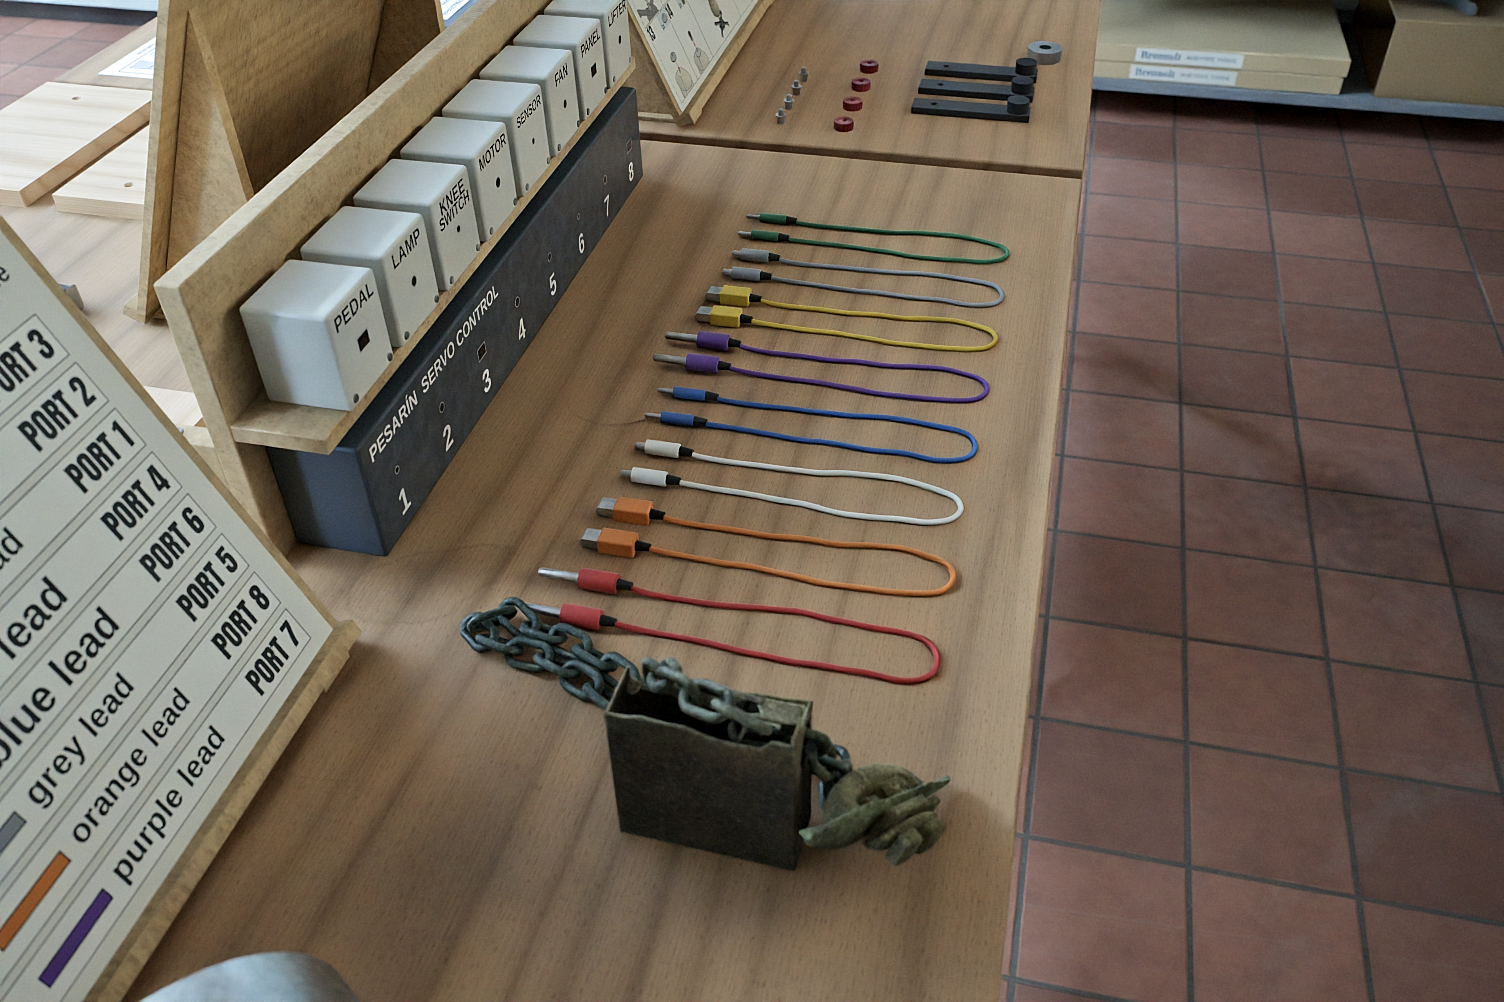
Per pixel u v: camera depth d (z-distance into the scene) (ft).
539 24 3.677
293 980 1.678
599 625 2.687
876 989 2.078
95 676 2.152
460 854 2.286
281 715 2.461
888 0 5.550
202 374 2.533
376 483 2.781
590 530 2.895
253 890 2.237
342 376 2.584
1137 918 5.263
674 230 4.019
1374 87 10.581
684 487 3.057
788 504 3.003
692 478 3.082
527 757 2.449
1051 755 5.906
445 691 2.580
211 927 2.183
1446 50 10.108
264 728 2.444
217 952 2.147
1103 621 6.551
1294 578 6.766
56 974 2.000
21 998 1.945
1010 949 5.167
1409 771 5.802
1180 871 5.428
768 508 2.993
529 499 3.033
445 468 3.111
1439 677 6.230
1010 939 5.201
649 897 2.214
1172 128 10.996
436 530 2.954
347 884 2.243
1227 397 8.006
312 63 3.917
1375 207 9.855
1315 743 5.933
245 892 2.234
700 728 2.243
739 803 2.156
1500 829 5.559
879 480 3.064
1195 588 6.722
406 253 2.768
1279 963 5.100
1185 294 8.938
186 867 2.199
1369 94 10.507
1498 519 7.094
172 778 2.247
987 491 3.027
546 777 2.413
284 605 2.542
